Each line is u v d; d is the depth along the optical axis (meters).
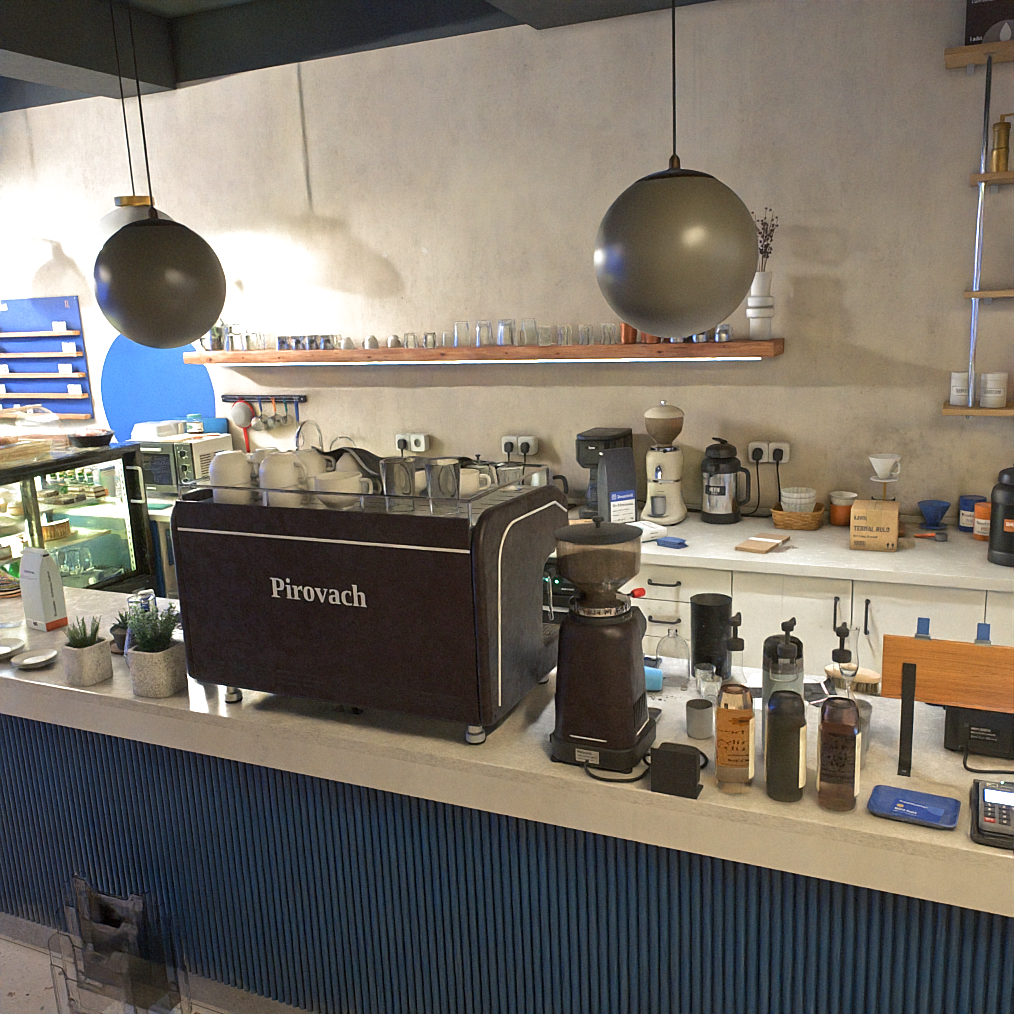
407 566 2.030
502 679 2.066
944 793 1.835
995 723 1.942
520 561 2.118
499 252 4.369
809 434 3.973
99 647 2.559
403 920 2.275
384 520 2.029
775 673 1.917
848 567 3.306
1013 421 3.653
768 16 3.710
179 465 4.919
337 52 4.495
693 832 1.864
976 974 1.735
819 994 1.871
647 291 1.879
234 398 5.150
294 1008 2.521
